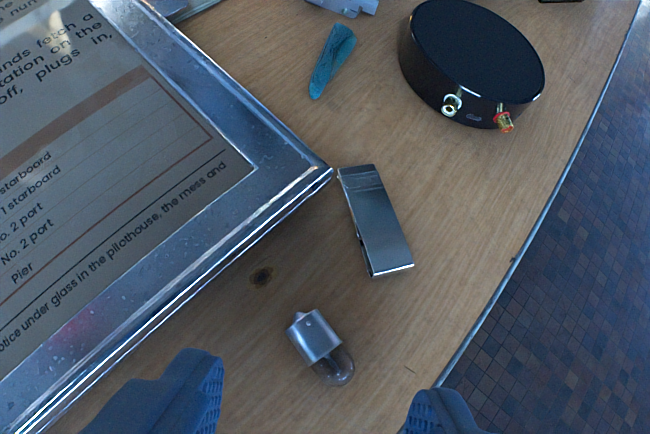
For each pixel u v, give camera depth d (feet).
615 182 5.493
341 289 0.566
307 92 0.703
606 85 0.939
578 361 4.134
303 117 0.678
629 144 5.993
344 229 0.606
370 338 0.545
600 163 5.585
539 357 4.071
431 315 0.575
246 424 0.468
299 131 0.664
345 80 0.733
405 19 0.852
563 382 3.994
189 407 0.236
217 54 0.705
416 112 0.733
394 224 0.601
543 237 4.750
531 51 0.758
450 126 0.735
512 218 0.676
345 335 0.540
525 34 0.939
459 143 0.722
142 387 0.239
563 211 4.999
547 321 4.274
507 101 0.668
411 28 0.701
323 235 0.595
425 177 0.674
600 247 4.889
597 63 0.971
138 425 0.198
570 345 4.201
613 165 5.647
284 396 0.492
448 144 0.715
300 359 0.516
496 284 0.616
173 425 0.212
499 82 0.687
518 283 4.406
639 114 6.487
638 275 4.842
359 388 0.513
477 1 0.957
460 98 0.680
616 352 4.274
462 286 0.603
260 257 0.563
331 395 0.503
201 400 0.250
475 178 0.695
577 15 1.072
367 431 0.491
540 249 4.665
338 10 0.811
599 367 4.149
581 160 5.503
